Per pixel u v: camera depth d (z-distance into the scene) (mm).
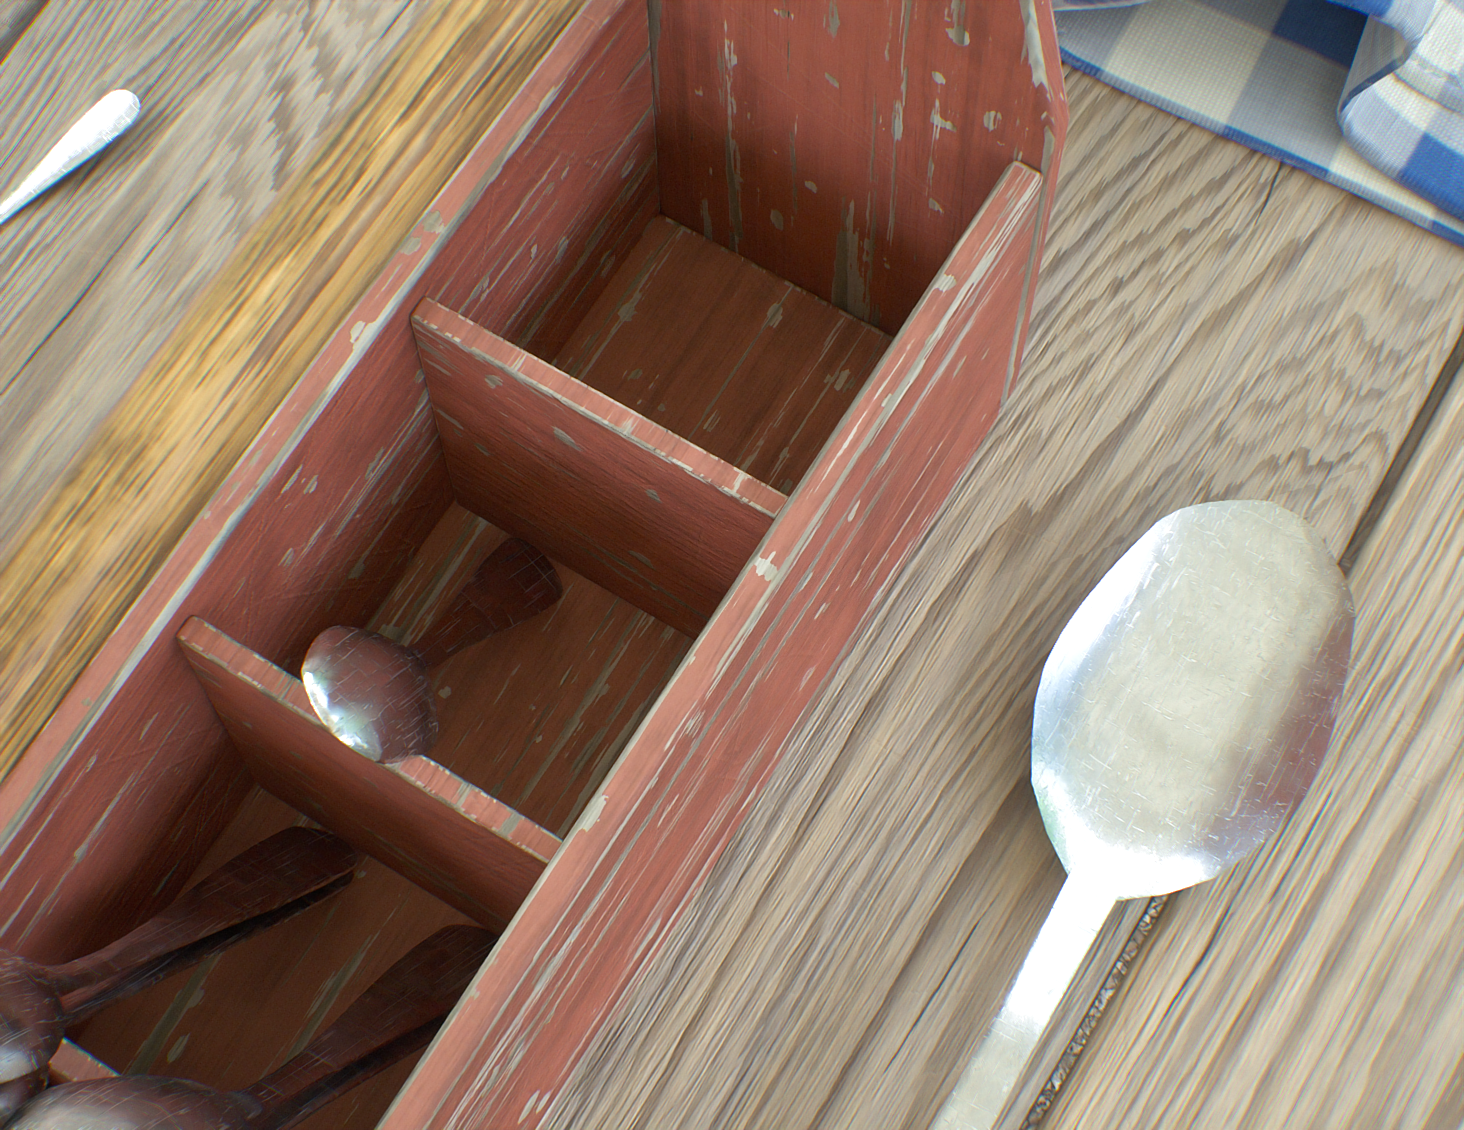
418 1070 453
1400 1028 565
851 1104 560
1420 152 645
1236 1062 562
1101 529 613
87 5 1030
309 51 668
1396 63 619
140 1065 553
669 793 494
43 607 328
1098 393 627
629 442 511
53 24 1026
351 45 669
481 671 589
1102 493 617
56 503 334
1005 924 576
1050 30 493
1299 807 585
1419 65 652
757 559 491
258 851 549
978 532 613
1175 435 623
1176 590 595
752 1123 558
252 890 531
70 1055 461
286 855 552
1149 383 628
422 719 483
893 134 546
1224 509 594
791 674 547
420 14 367
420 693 486
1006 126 519
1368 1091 559
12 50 1023
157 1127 409
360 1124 548
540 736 583
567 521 571
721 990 570
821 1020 567
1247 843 570
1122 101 660
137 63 1018
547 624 593
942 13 498
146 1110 412
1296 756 578
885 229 582
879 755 592
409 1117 449
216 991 560
